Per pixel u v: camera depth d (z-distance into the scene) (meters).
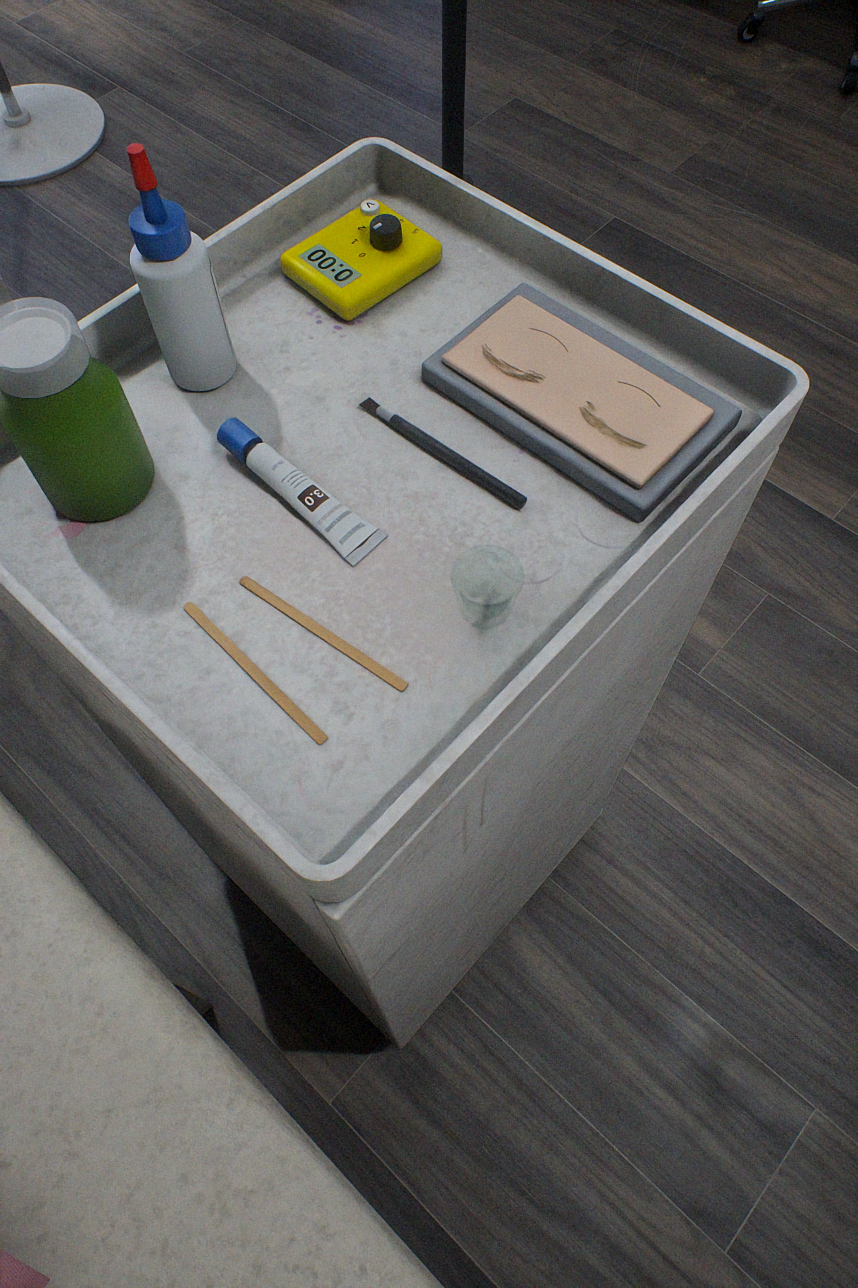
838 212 1.902
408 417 0.547
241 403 0.555
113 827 1.276
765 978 1.163
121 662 0.468
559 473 0.524
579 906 1.211
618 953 1.181
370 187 0.652
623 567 0.450
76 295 1.816
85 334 0.544
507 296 0.576
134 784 1.306
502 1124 1.087
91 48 2.259
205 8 2.343
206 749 0.443
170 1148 0.487
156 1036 0.516
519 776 0.551
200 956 1.188
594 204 1.929
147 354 0.577
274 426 0.545
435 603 0.482
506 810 0.592
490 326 0.554
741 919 1.199
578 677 0.503
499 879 0.788
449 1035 1.136
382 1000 0.690
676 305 0.541
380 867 0.417
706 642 1.405
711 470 0.523
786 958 1.174
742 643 1.403
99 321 0.546
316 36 2.269
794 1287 1.004
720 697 1.358
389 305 0.595
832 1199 1.044
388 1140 1.081
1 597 0.530
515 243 0.599
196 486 0.524
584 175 1.978
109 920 0.573
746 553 1.485
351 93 2.145
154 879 1.239
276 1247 0.464
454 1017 1.146
